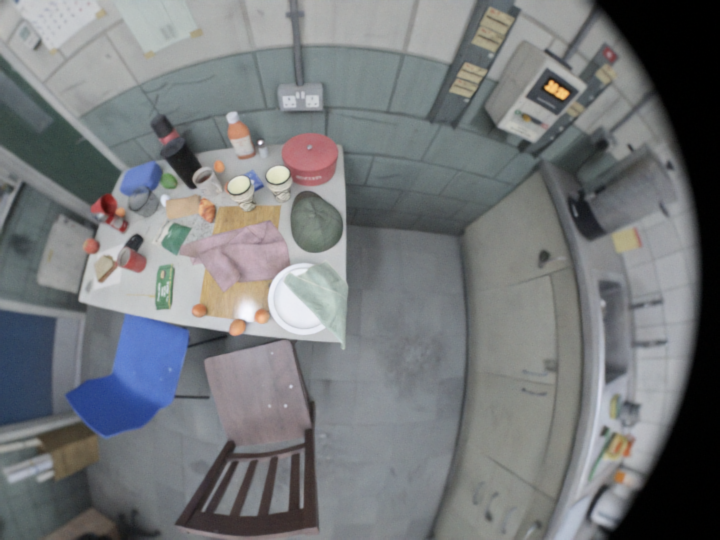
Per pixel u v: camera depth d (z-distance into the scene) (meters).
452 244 1.328
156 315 0.631
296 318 0.575
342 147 0.736
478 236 1.050
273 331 0.584
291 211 0.671
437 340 1.177
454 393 1.066
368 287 1.317
